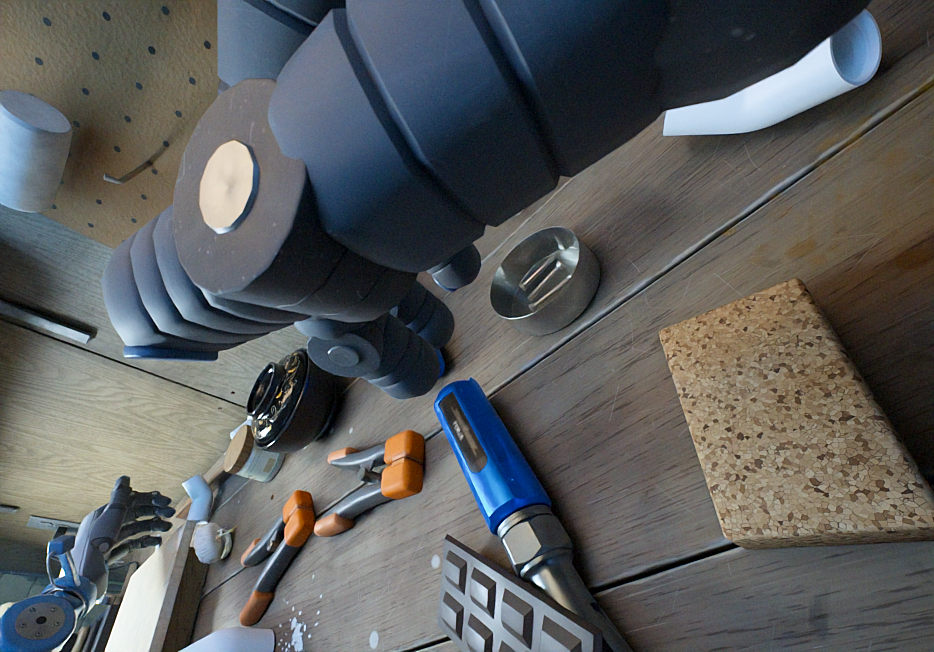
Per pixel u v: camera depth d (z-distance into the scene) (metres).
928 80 0.202
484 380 0.357
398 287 0.057
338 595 0.390
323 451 0.539
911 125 0.199
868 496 0.141
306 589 0.436
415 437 0.372
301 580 0.451
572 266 0.330
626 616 0.205
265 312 0.055
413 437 0.370
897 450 0.140
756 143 0.256
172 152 0.451
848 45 0.215
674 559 0.201
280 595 0.472
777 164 0.240
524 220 0.411
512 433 0.310
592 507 0.241
